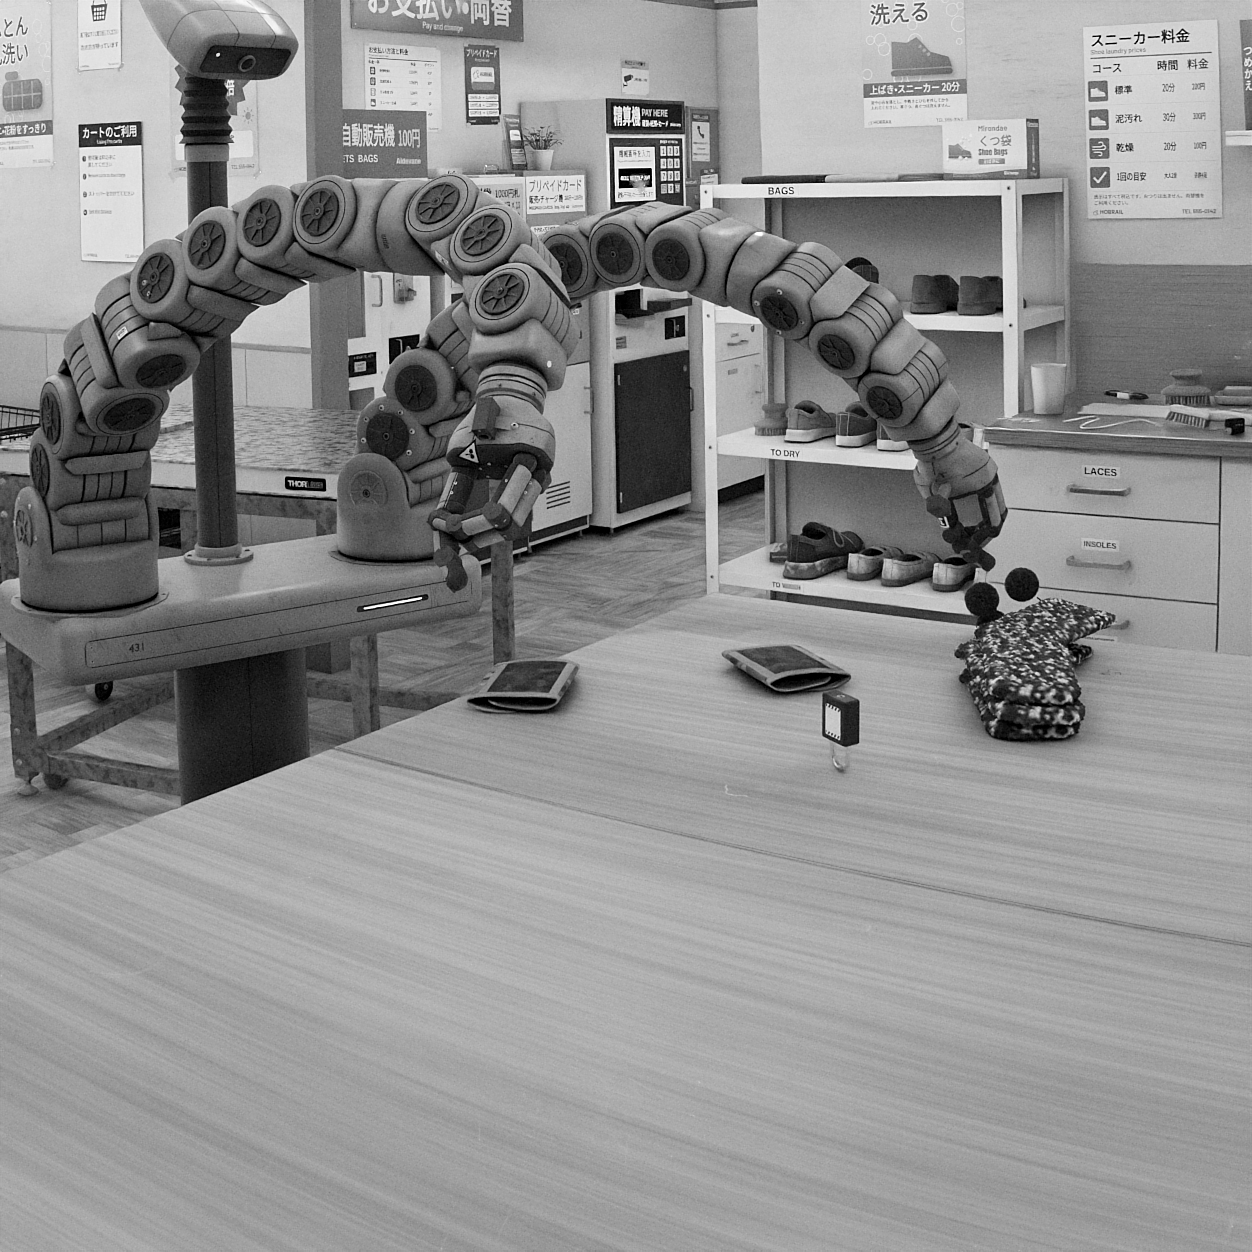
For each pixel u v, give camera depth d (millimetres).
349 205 1625
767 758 1591
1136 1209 812
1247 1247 764
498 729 1700
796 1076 989
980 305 3425
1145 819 1377
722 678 1859
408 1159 903
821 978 1124
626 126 6213
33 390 5203
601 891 1290
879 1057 1007
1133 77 3539
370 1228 832
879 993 1096
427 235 1551
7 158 5273
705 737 1660
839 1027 1050
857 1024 1053
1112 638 3025
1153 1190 828
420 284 5366
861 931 1197
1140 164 3531
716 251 1848
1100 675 1800
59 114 5115
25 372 5226
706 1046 1033
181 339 1758
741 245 1852
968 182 3415
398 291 5272
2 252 5294
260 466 3255
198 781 2020
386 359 5225
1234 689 1715
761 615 2125
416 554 2104
